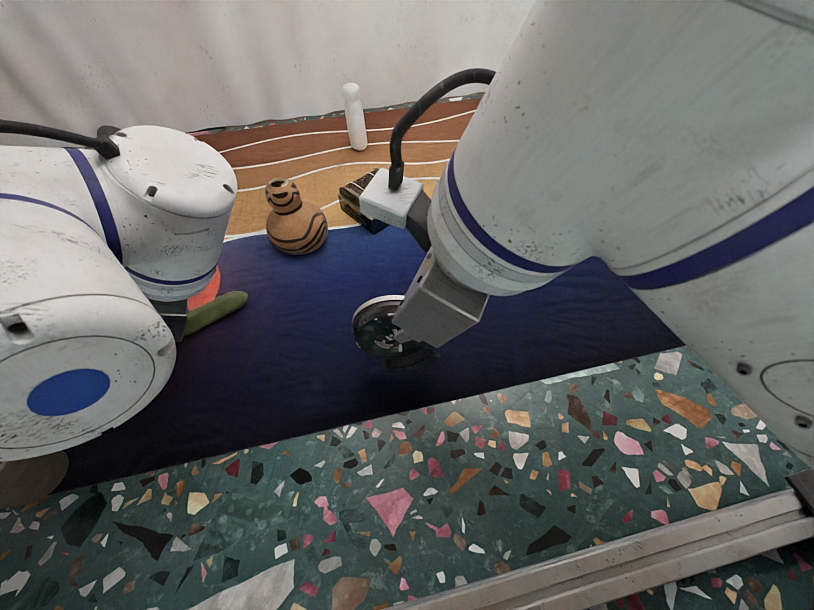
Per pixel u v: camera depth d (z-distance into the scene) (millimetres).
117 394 185
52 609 363
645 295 141
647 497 410
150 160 278
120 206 264
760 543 349
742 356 122
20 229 176
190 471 439
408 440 455
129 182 262
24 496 392
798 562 371
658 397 480
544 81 112
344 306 584
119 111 875
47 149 250
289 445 455
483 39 928
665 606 353
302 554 386
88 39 753
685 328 135
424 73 956
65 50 757
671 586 362
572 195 128
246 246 674
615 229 125
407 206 231
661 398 480
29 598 369
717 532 356
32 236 176
